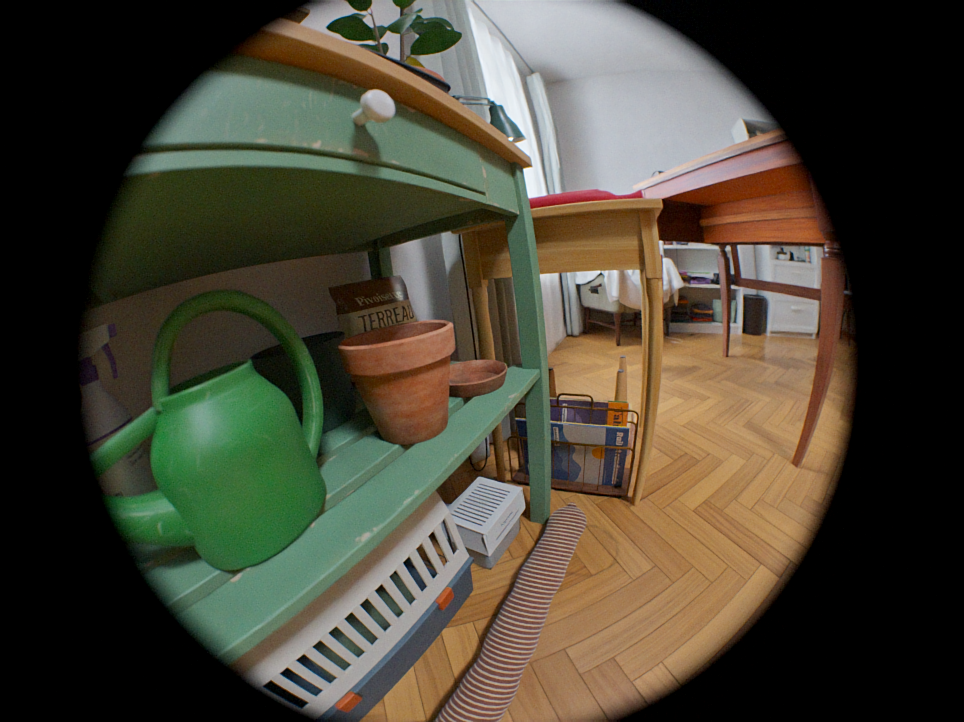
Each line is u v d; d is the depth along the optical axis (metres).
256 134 0.114
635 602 0.372
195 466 0.135
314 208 0.246
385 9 0.547
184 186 0.099
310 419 0.284
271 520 0.177
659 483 0.677
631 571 0.448
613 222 0.493
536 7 0.979
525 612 0.375
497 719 0.191
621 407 0.724
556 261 0.577
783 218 0.633
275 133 0.125
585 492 0.732
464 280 0.813
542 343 0.541
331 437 0.386
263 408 0.198
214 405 0.161
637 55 1.339
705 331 1.978
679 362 1.489
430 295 0.946
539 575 0.449
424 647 0.347
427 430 0.350
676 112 1.608
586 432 0.661
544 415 0.570
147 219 0.103
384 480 0.284
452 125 0.293
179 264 0.230
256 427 0.184
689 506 0.556
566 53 1.533
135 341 0.263
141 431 0.118
